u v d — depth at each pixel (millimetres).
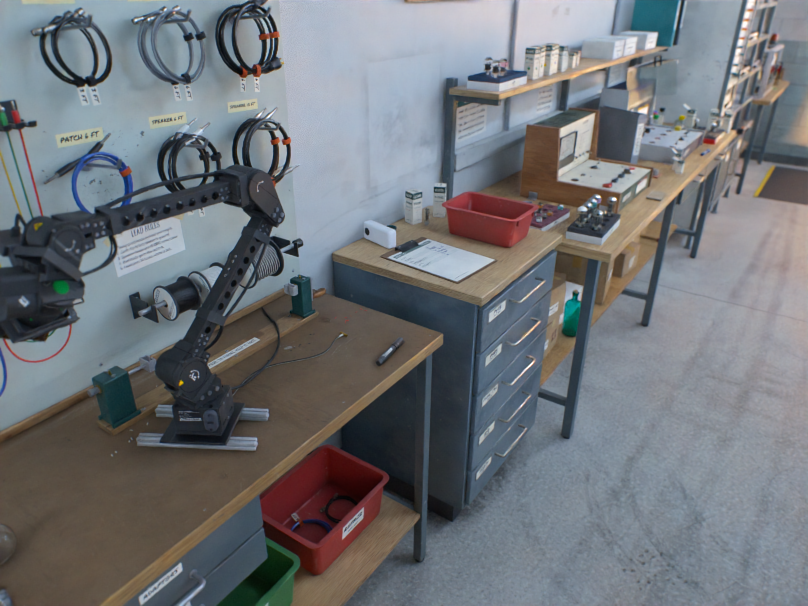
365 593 2020
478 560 2138
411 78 2218
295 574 1807
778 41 6376
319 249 2051
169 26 1376
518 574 2089
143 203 1073
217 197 1187
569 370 3176
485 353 1951
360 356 1614
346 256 2062
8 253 996
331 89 1893
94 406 1419
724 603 1998
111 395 1305
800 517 2320
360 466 2008
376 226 2133
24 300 921
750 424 2802
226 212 1652
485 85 2308
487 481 2310
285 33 1685
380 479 1972
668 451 2638
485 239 2166
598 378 3115
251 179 1208
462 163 2591
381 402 2242
